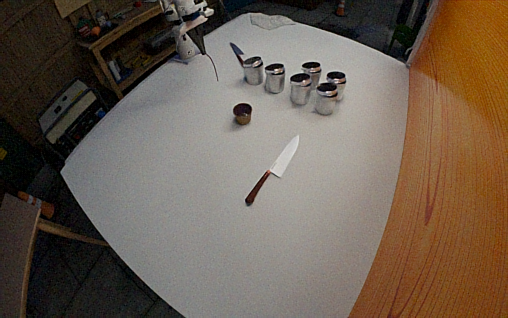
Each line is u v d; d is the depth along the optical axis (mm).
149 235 598
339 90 838
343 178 699
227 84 958
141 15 1527
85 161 746
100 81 1887
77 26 1240
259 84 949
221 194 676
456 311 154
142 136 807
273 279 537
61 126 1305
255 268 555
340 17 3374
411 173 583
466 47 371
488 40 251
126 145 785
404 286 323
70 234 934
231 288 523
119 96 1837
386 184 681
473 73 326
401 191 606
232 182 698
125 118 868
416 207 455
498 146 205
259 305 497
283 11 3404
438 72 581
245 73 1001
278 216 636
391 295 347
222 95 917
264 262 564
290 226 619
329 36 1246
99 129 841
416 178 530
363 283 513
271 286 526
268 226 621
